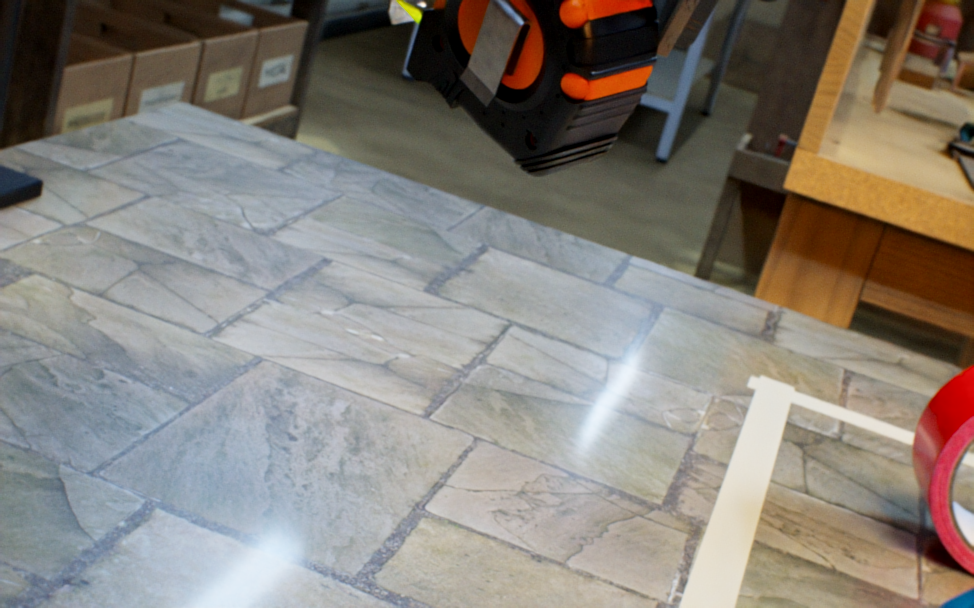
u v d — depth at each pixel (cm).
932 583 80.1
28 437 68.5
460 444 80.5
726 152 600.8
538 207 441.4
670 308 113.9
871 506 87.9
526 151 58.9
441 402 85.1
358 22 623.1
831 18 412.0
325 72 538.0
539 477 79.3
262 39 396.1
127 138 117.3
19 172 98.9
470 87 59.1
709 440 90.7
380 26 652.8
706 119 660.3
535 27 56.6
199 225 102.5
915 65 202.3
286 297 94.1
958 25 236.3
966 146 148.6
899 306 137.0
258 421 76.5
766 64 765.1
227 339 85.3
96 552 61.1
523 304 105.4
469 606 65.0
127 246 95.0
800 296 139.2
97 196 102.5
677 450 87.9
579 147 58.9
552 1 55.4
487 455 80.1
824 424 98.9
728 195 405.2
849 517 85.4
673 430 90.7
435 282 104.7
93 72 314.0
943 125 163.5
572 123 57.1
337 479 72.9
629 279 118.1
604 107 57.4
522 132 58.7
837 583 77.0
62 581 58.5
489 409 86.1
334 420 79.1
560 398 90.6
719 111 689.9
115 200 102.7
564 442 84.5
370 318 94.6
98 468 67.6
